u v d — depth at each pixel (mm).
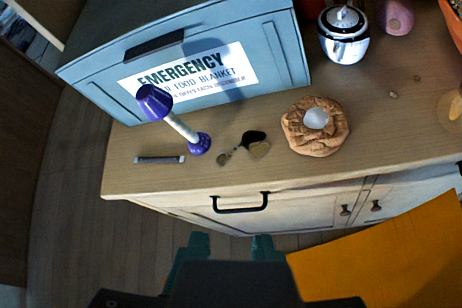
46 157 2219
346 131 371
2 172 1804
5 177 1827
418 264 294
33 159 2143
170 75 422
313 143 389
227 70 414
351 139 385
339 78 430
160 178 490
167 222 1492
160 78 428
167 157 494
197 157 477
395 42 410
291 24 327
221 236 1346
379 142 365
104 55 371
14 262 1713
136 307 77
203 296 57
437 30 379
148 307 78
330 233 1150
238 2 298
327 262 355
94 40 370
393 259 315
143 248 1483
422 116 347
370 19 449
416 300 272
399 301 284
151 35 343
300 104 417
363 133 380
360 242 347
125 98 474
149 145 530
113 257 1535
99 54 368
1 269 1561
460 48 292
